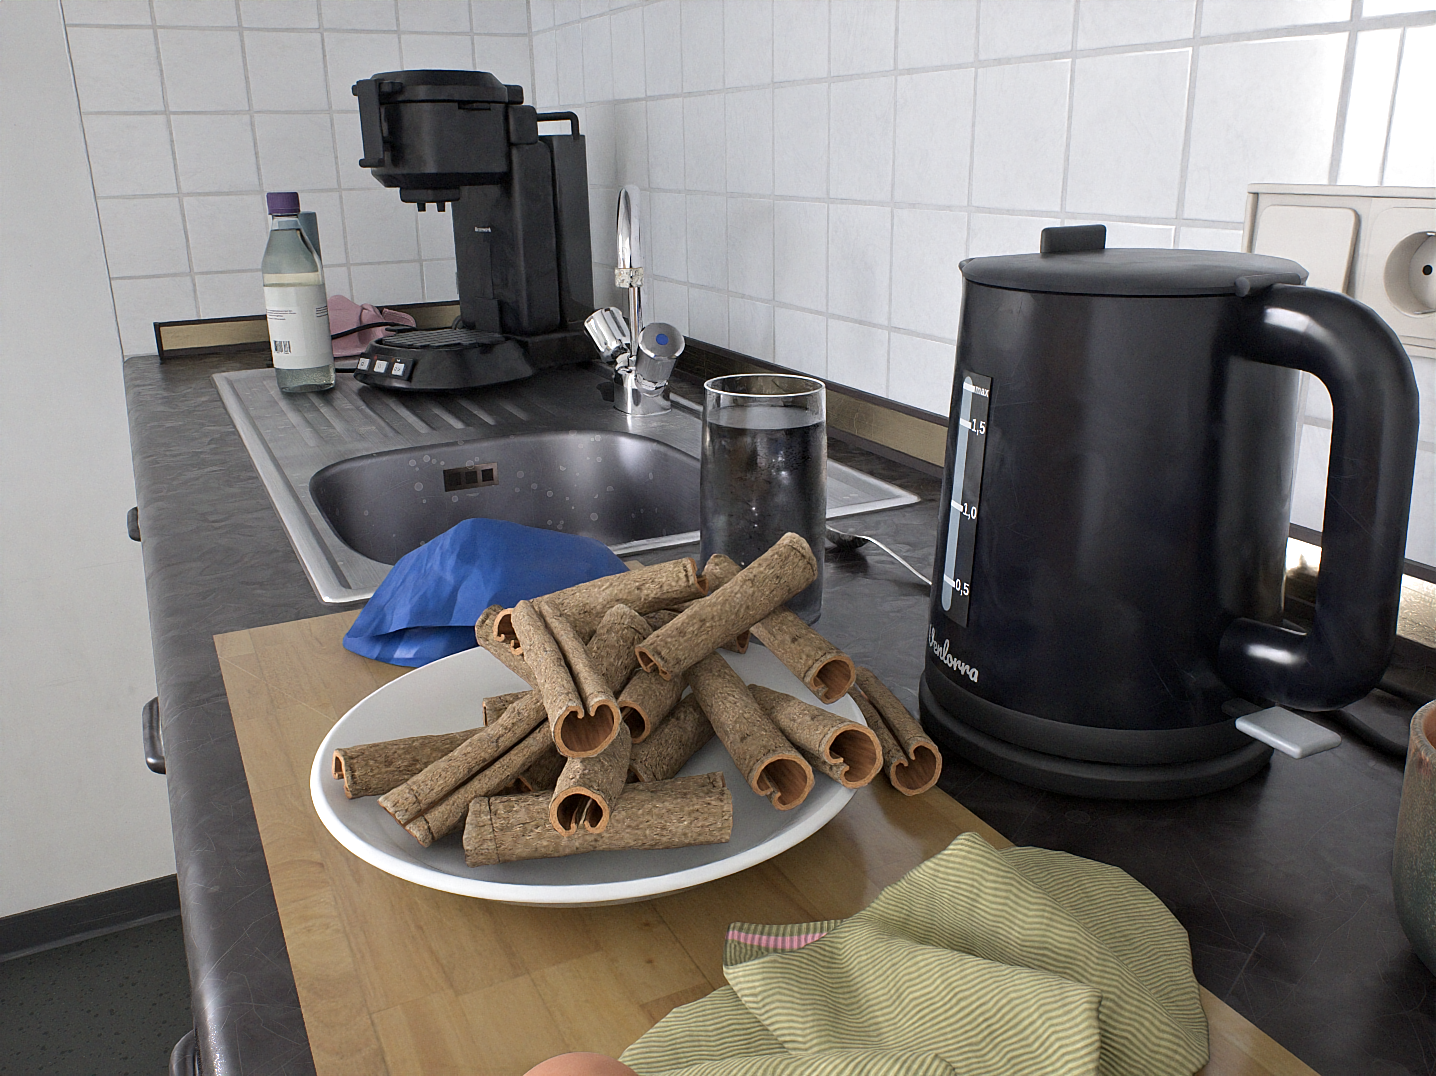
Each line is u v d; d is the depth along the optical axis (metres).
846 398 1.077
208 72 1.540
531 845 0.405
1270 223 0.656
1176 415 0.434
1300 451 0.671
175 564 0.782
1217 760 0.478
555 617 0.446
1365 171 0.611
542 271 1.376
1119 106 0.751
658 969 0.388
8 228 1.495
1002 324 0.459
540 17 1.660
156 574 0.772
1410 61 0.582
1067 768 0.477
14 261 1.508
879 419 1.029
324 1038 0.361
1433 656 0.595
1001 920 0.349
